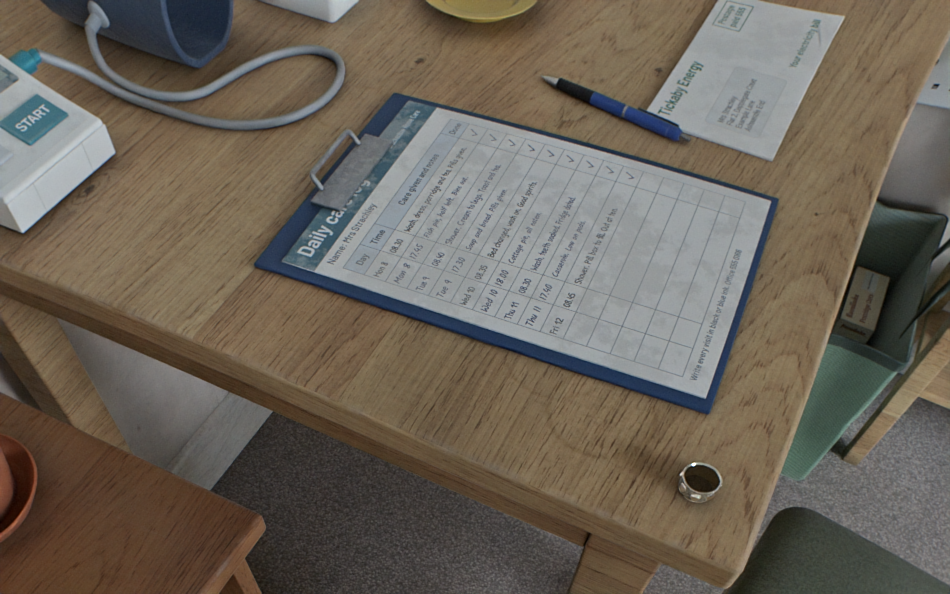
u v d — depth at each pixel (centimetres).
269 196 53.2
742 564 40.4
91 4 57.5
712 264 50.1
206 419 121.9
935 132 110.9
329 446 134.4
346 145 56.0
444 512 128.5
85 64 60.7
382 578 122.5
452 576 122.9
